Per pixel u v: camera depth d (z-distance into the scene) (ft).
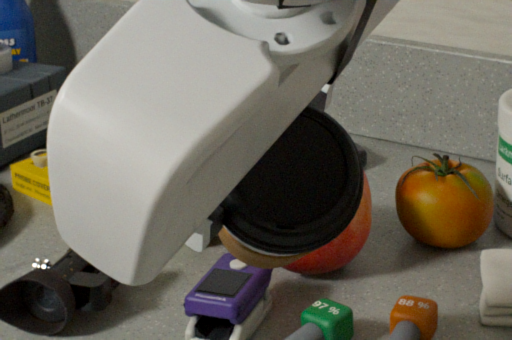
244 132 1.273
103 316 2.209
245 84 1.145
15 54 3.509
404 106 3.072
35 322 2.165
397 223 2.612
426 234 2.415
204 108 1.123
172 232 1.236
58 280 2.112
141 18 1.188
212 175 1.255
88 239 1.217
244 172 1.345
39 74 3.080
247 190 1.466
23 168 2.803
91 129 1.121
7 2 3.467
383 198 2.756
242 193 1.464
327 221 1.457
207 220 1.412
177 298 2.279
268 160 1.484
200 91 1.135
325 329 2.029
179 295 2.291
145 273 1.215
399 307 2.064
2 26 3.471
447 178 2.402
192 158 1.100
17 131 2.999
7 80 3.033
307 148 1.495
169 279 2.361
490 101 2.916
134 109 1.117
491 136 2.947
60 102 1.134
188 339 2.079
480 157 2.987
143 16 1.190
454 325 2.147
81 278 2.164
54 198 1.206
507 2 2.860
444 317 2.179
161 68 1.149
